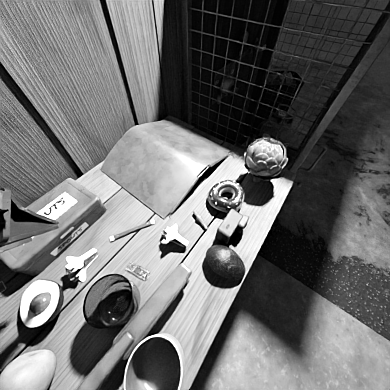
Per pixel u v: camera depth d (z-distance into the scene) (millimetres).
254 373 900
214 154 589
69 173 554
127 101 598
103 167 573
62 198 440
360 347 971
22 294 358
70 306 365
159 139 588
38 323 320
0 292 366
